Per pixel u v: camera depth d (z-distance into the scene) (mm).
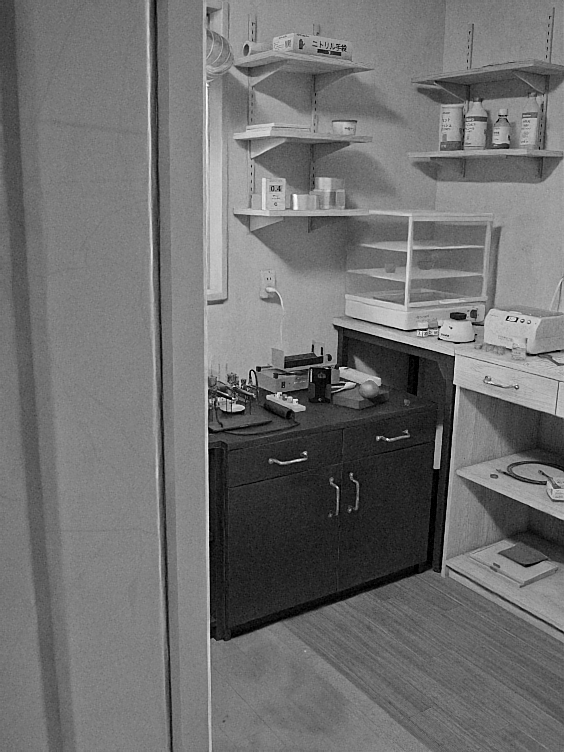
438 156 2705
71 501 86
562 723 1792
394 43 2729
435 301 2565
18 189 79
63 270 80
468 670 2000
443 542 2497
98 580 90
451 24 2813
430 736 1750
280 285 2683
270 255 2633
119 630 94
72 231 80
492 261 2796
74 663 91
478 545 2552
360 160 2758
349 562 2294
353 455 2207
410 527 2412
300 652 2072
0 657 95
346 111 2678
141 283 85
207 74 2217
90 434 86
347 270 2763
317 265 2753
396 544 2393
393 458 2301
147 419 89
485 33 2685
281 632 2165
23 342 85
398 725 1785
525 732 1762
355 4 2602
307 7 2502
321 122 2631
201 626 100
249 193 2523
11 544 93
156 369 89
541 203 2580
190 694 102
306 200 2420
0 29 79
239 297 2601
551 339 2229
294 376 2451
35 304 80
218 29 2362
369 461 2248
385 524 2345
